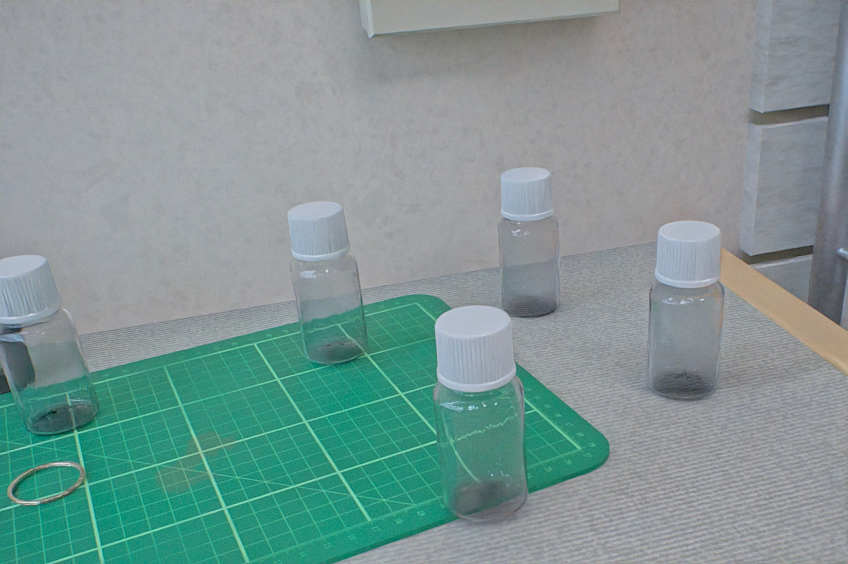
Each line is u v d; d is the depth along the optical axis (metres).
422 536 0.369
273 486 0.401
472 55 0.551
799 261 0.665
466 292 0.582
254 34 0.511
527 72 0.565
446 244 0.599
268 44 0.515
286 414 0.454
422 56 0.543
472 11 0.507
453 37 0.543
